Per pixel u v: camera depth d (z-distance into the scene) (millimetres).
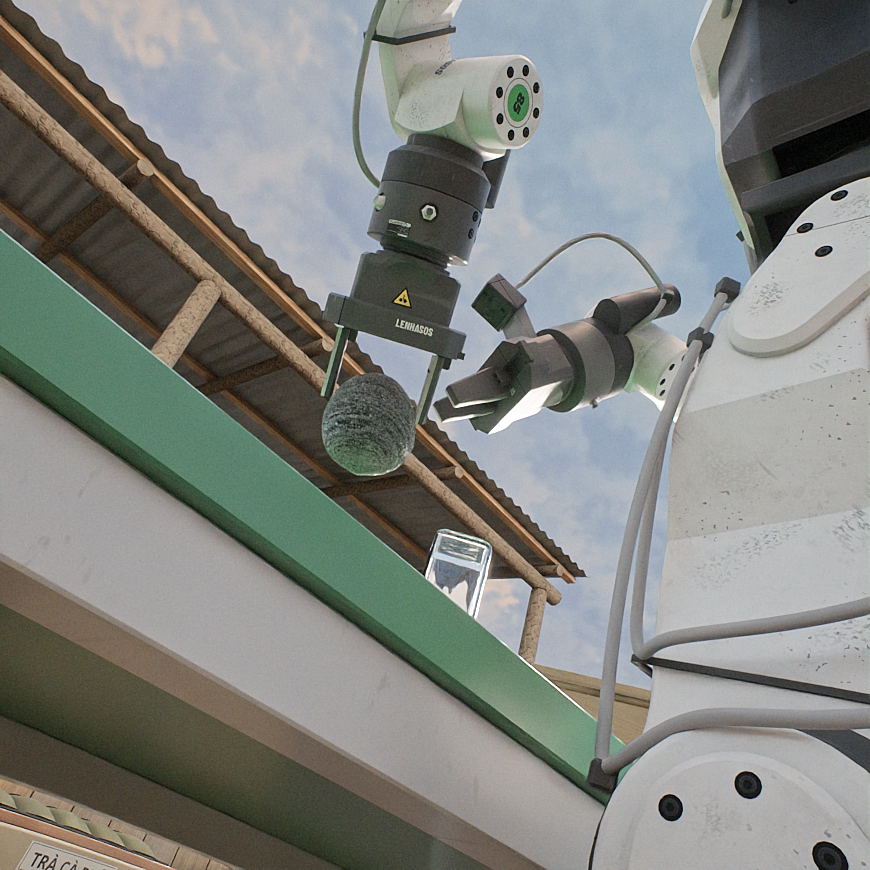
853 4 529
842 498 356
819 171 505
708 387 414
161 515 255
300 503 288
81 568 231
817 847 237
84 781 841
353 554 304
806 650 323
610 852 277
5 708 756
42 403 234
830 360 379
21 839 1026
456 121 558
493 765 356
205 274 2774
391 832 708
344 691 298
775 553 360
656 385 757
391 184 579
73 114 2612
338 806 677
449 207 571
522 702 367
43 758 816
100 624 240
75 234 2984
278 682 275
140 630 241
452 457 3554
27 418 229
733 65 599
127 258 3193
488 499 3705
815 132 517
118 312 3563
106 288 3364
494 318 757
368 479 4085
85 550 233
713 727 285
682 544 392
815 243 426
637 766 292
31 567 220
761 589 352
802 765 260
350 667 303
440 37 612
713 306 444
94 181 2541
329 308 599
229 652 263
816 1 552
